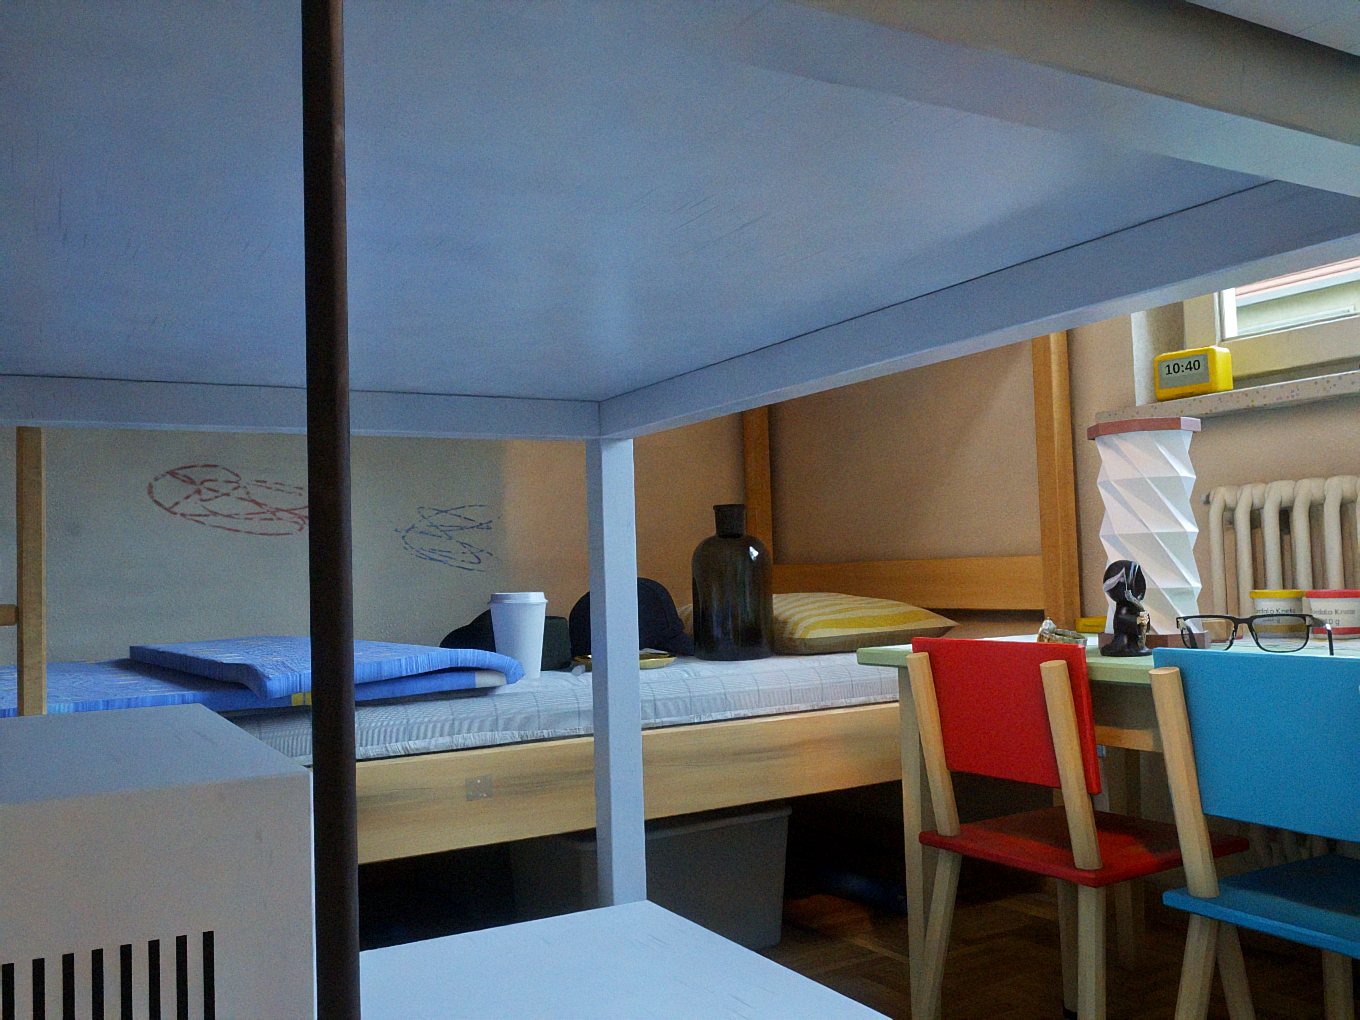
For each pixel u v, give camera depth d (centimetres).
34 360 102.2
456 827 149.0
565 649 197.2
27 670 120.7
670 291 84.8
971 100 40.5
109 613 217.4
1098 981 123.8
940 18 35.6
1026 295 79.2
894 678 191.8
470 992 107.5
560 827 156.4
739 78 48.4
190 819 47.2
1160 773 198.5
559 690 163.1
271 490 233.8
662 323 95.6
